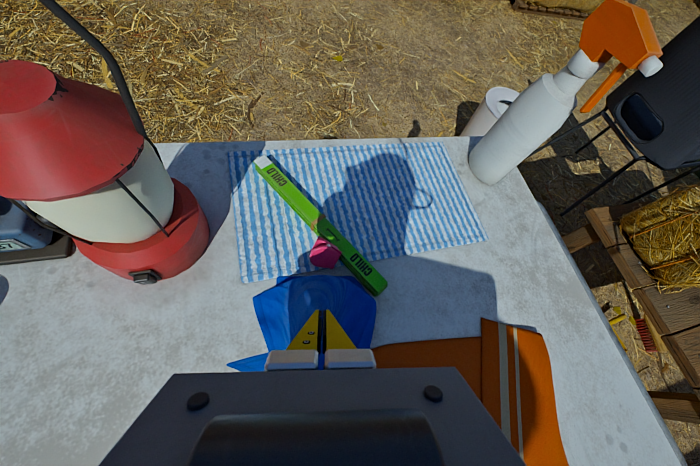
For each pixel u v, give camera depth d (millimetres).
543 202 1579
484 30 2280
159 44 1458
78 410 253
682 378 1286
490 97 1328
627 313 1294
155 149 256
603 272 1450
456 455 71
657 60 267
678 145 1120
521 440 320
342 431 62
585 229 929
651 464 343
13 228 258
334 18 1896
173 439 72
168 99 1324
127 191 199
